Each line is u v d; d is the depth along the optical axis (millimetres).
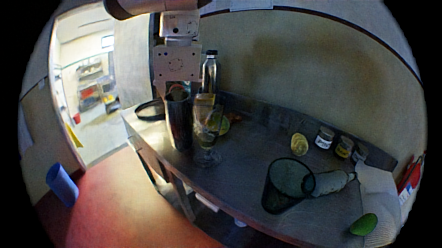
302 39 340
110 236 502
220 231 658
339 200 195
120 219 689
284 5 299
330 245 108
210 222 713
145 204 900
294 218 187
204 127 249
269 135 450
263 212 208
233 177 287
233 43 513
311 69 374
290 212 201
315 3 218
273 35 398
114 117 2345
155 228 728
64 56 1281
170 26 180
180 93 354
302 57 375
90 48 2213
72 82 2089
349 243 85
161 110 599
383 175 192
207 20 519
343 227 129
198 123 246
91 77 2795
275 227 177
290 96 474
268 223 186
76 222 379
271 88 510
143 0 84
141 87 842
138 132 422
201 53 265
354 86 281
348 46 231
